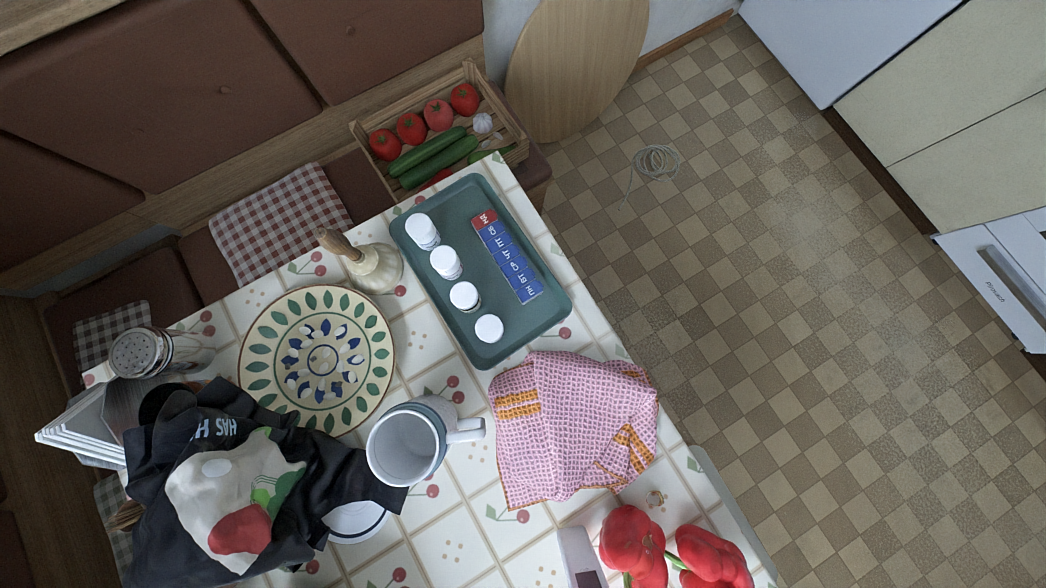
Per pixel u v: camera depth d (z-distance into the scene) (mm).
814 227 1323
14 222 633
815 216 1331
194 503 319
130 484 352
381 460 391
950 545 1130
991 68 934
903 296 1276
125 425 417
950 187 1127
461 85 844
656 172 1344
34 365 795
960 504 1152
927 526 1140
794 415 1201
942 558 1123
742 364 1231
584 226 1322
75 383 780
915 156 1164
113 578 727
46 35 451
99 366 495
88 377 492
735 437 1188
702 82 1434
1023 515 1146
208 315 508
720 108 1412
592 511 462
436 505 463
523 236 517
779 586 1108
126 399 430
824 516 1144
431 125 848
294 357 484
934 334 1251
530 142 889
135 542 325
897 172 1229
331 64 686
